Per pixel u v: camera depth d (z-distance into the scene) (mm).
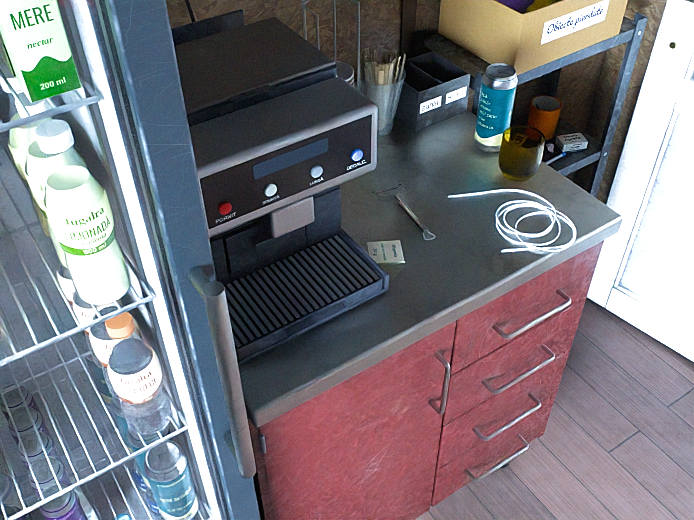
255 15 1448
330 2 1531
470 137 1507
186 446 1161
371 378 1199
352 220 1320
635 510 1854
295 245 1197
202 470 1161
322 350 1104
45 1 630
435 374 1318
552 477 1921
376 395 1241
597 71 2222
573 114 2283
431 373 1307
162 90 624
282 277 1156
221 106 959
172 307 836
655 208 2033
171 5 1338
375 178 1409
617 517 1840
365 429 1289
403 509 1603
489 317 1309
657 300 2184
